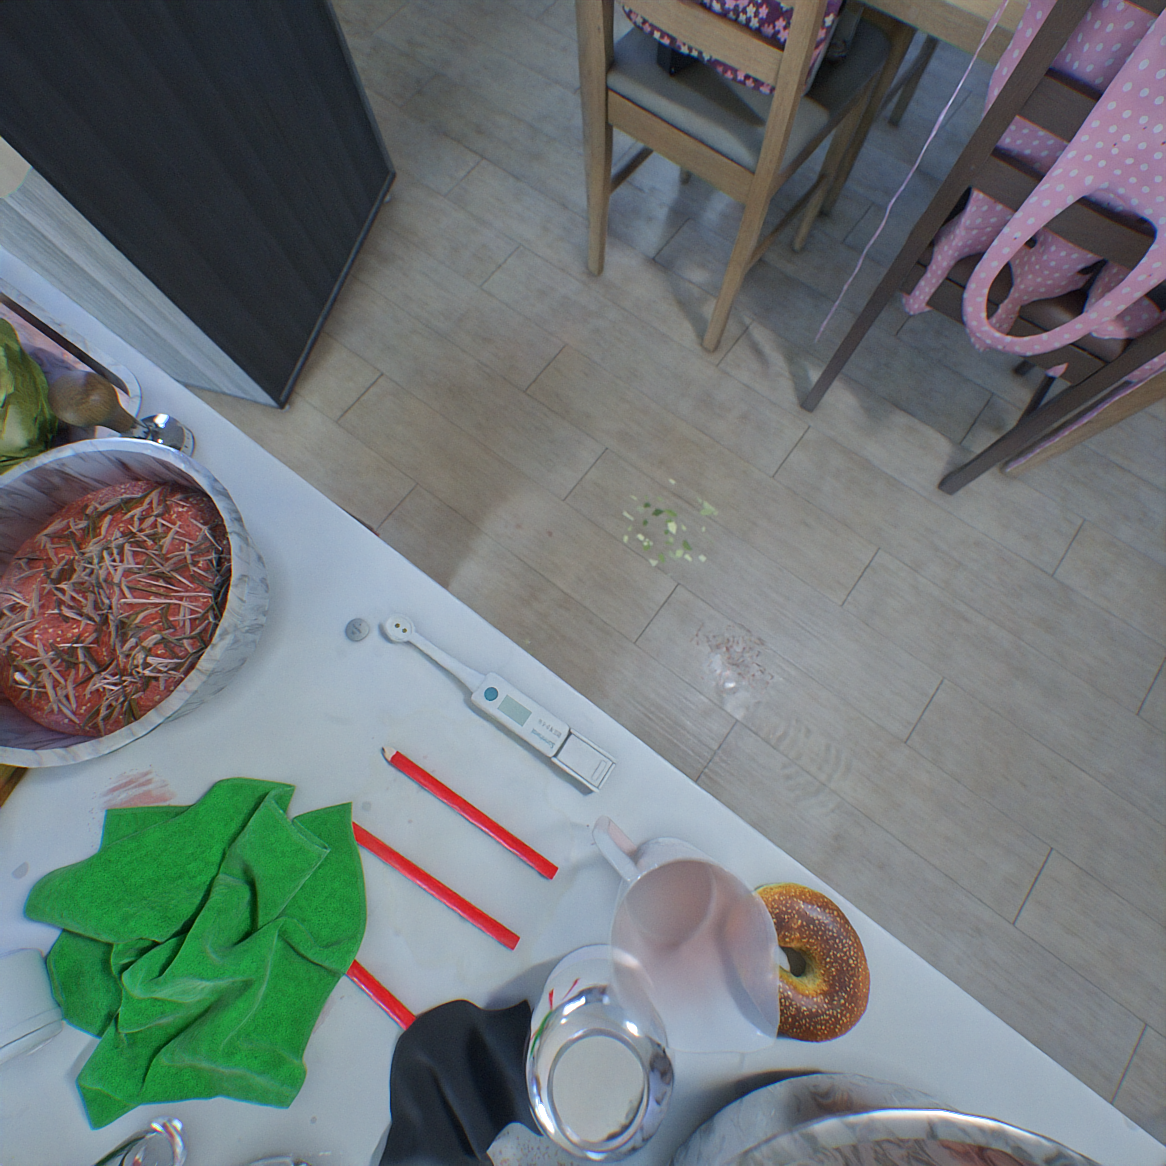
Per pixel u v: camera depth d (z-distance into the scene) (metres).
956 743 1.144
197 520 0.430
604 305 1.423
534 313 1.419
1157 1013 1.021
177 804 0.433
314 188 1.203
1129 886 1.075
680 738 1.153
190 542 0.427
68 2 0.714
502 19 1.686
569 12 1.691
